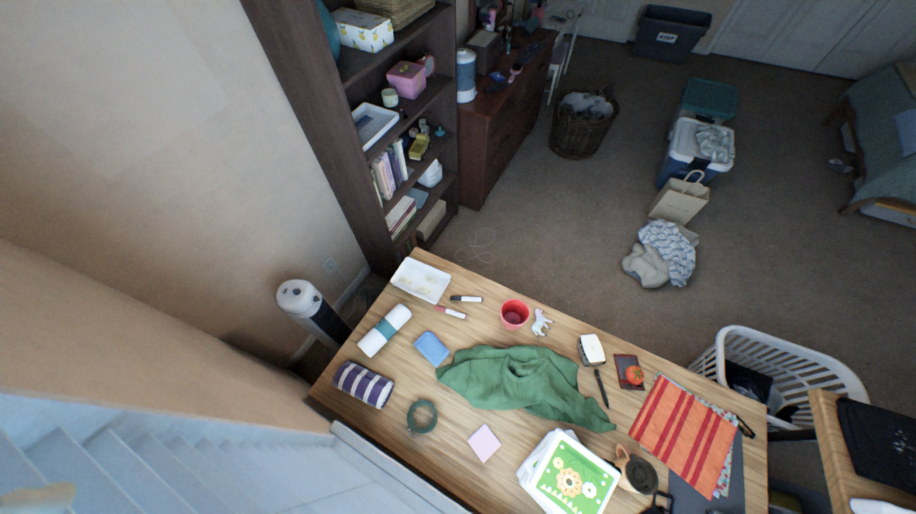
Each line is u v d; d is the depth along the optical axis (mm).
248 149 1105
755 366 1812
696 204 2201
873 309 1995
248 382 815
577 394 1011
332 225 1670
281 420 648
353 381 1015
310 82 1006
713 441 963
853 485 919
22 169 680
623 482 860
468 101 1862
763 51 3668
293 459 533
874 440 957
